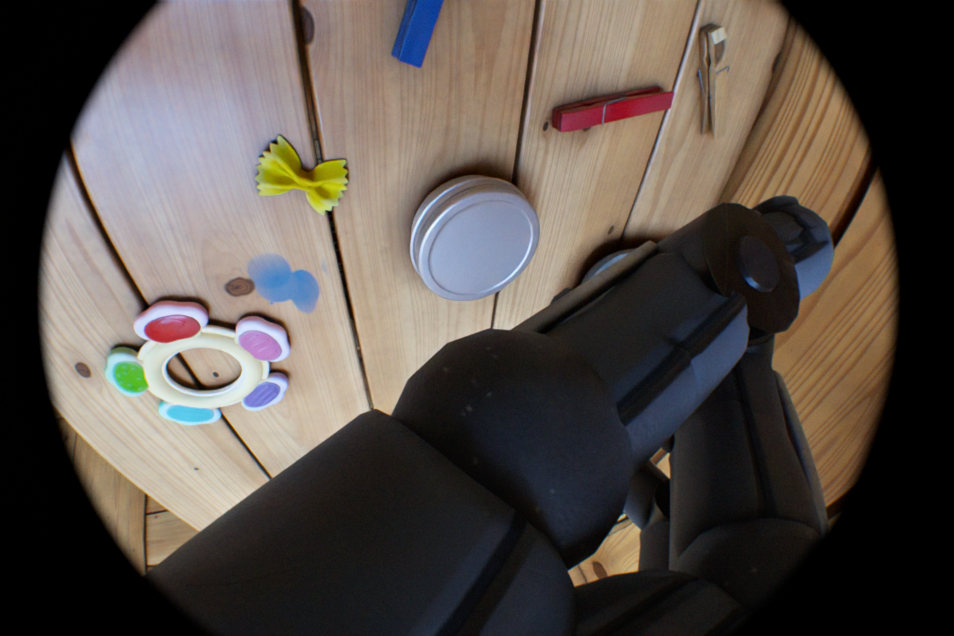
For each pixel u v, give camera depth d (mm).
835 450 232
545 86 177
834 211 213
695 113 222
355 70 142
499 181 185
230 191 153
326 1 123
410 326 251
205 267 170
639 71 189
